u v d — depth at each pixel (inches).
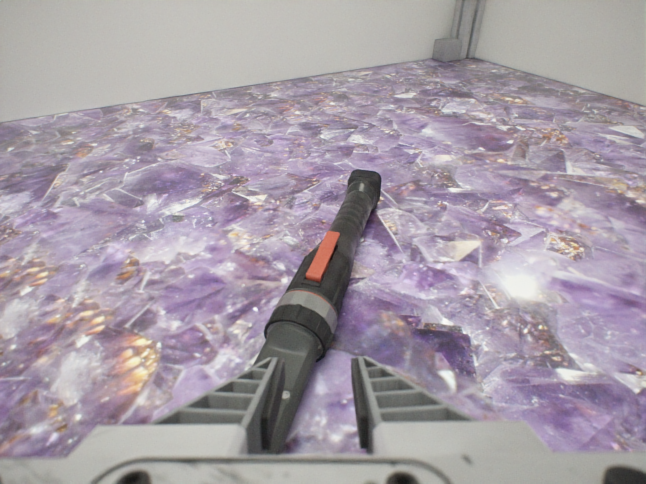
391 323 9.48
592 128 18.92
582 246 11.70
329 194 14.41
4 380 8.42
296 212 13.49
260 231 12.63
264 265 11.28
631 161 16.06
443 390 8.04
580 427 7.38
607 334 9.09
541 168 15.72
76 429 7.53
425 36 29.49
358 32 27.02
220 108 22.29
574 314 9.60
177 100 23.60
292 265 11.26
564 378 8.21
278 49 25.31
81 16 20.09
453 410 3.12
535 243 11.86
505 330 9.24
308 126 19.83
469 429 2.58
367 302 10.05
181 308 10.00
